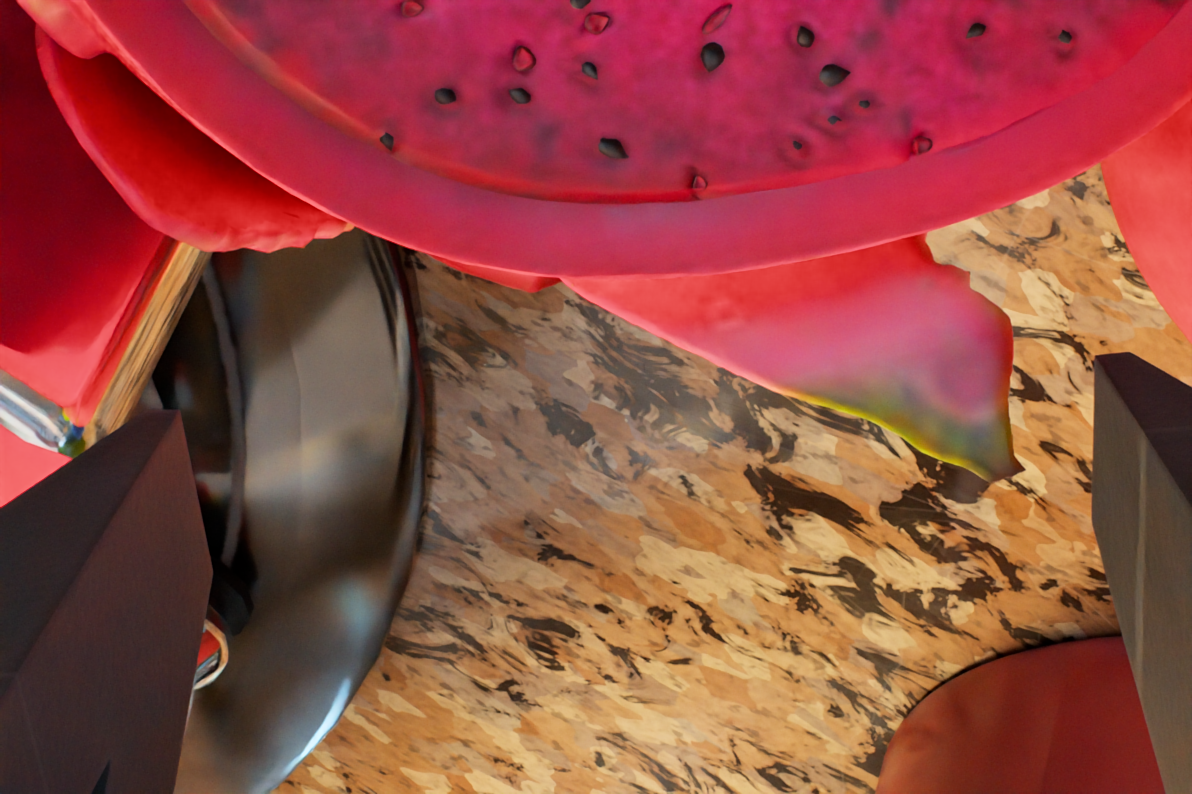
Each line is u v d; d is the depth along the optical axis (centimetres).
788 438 36.3
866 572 37.9
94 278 23.1
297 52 20.6
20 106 23.2
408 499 38.3
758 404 35.9
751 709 40.7
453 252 21.2
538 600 39.9
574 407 36.7
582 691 41.2
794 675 39.9
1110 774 36.1
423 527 39.2
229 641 39.7
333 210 20.9
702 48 21.4
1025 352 34.2
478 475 38.1
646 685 40.8
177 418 14.4
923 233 23.7
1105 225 32.5
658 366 35.8
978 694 38.2
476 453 37.8
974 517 36.6
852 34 21.7
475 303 35.7
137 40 20.3
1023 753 36.9
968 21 21.9
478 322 35.9
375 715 42.8
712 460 36.9
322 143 20.8
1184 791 13.6
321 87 20.7
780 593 38.6
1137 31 22.3
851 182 21.9
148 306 23.4
